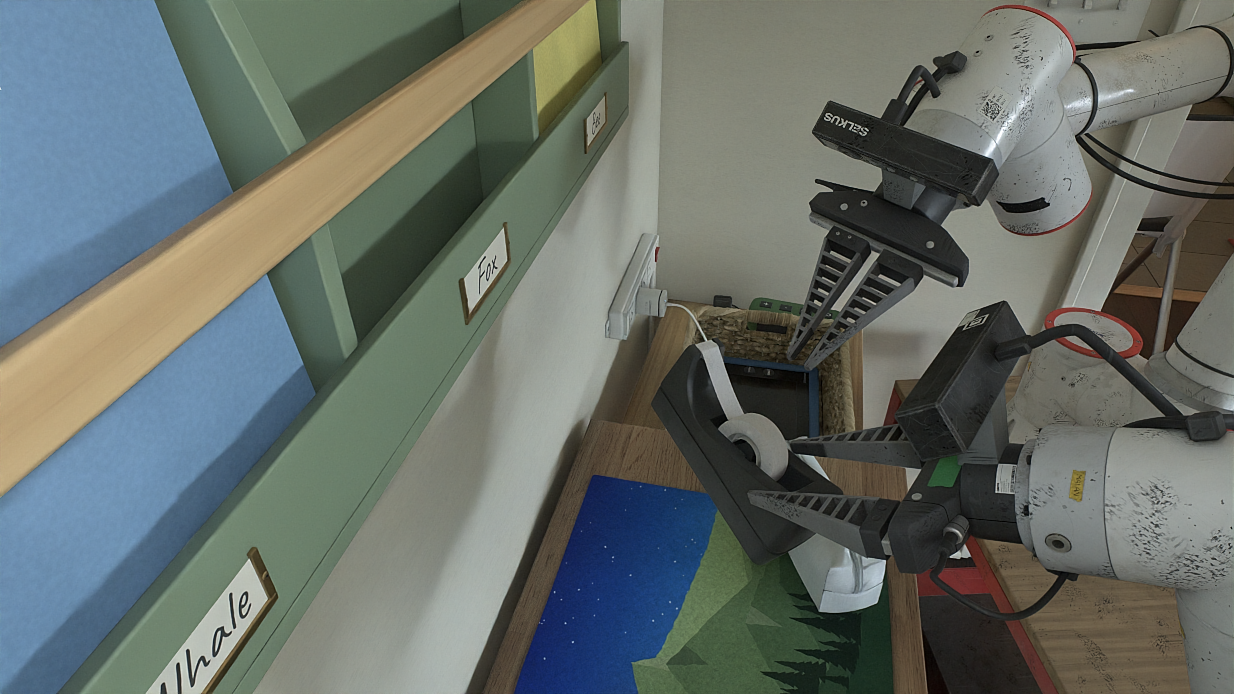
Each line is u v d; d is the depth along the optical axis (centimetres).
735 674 72.1
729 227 143.0
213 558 25.4
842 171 131.8
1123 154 118.0
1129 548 36.5
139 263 21.2
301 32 34.4
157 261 21.4
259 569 27.6
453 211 52.8
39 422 18.4
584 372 102.4
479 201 57.1
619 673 72.3
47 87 21.6
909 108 60.7
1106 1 108.2
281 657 41.0
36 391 18.2
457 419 60.9
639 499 90.1
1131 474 36.6
